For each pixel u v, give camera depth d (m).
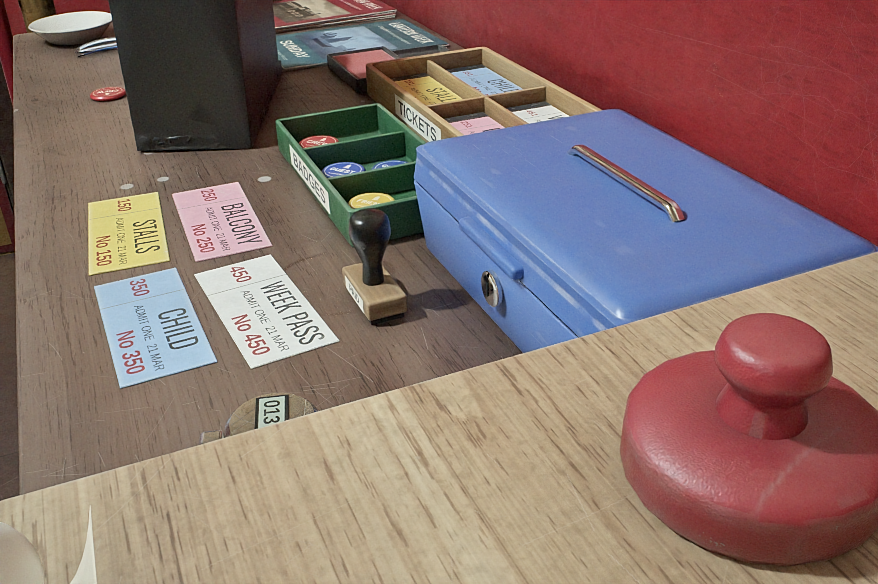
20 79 0.989
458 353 0.499
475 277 0.526
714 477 0.209
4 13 1.308
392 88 0.828
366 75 0.893
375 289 0.530
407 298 0.553
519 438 0.254
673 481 0.214
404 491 0.237
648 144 0.551
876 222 0.547
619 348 0.293
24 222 0.662
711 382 0.240
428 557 0.216
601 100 0.808
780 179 0.617
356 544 0.221
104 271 0.590
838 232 0.442
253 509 0.232
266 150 0.778
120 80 0.975
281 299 0.553
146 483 0.241
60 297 0.563
